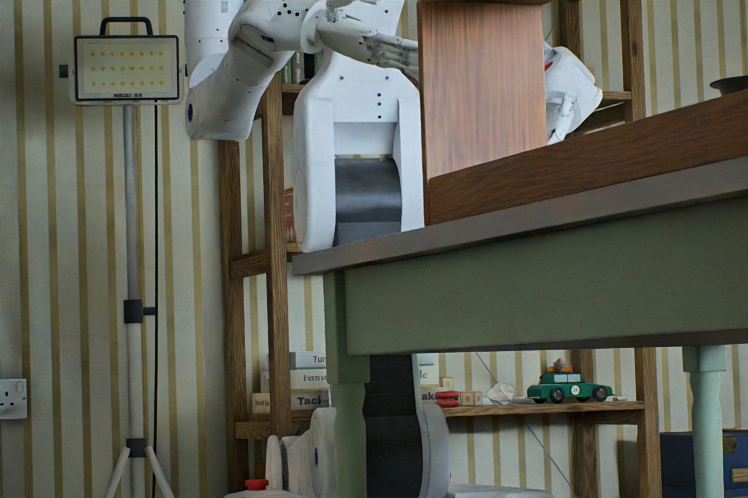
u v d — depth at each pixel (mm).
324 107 3294
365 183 3308
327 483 3179
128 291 4273
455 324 2538
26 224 4505
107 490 4209
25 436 4472
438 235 2463
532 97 2569
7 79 4513
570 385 4571
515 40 2566
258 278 4679
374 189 3307
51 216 4525
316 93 3303
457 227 2408
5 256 4484
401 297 2709
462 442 4824
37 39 4542
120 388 4552
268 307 4318
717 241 1938
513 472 4863
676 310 2013
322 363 4467
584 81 3276
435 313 2599
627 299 2110
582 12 5010
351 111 3316
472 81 2542
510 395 4505
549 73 3254
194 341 4617
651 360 4586
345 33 2855
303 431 4691
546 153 2197
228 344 4598
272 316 4293
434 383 4502
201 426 4609
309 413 4304
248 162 4690
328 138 3293
